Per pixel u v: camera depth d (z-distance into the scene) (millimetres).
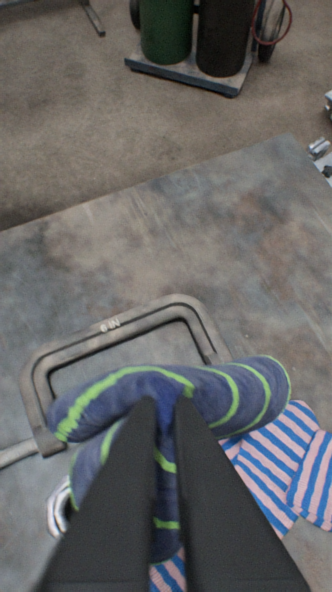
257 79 1979
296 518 443
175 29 1813
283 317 538
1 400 493
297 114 1889
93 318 536
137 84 1961
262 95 1937
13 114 1880
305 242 583
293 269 566
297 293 552
